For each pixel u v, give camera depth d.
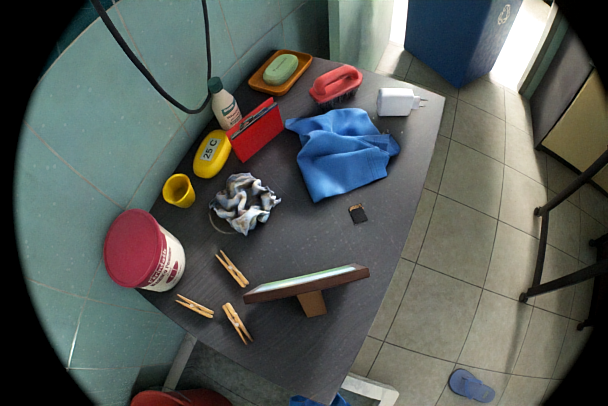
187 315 0.400
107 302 0.410
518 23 1.786
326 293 0.411
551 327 0.754
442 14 1.020
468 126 1.190
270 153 0.522
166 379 0.694
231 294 0.415
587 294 0.772
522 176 1.064
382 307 0.887
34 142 0.194
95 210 0.348
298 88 0.593
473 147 1.139
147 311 0.553
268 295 0.306
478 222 0.990
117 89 0.312
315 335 0.384
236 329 0.382
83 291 0.341
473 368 0.750
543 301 0.813
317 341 0.380
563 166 1.076
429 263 0.940
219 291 0.418
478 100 1.266
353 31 0.759
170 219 0.475
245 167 0.512
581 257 0.859
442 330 0.832
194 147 0.541
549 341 0.728
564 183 1.033
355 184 0.483
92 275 0.363
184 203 0.460
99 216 0.360
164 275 0.376
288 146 0.526
